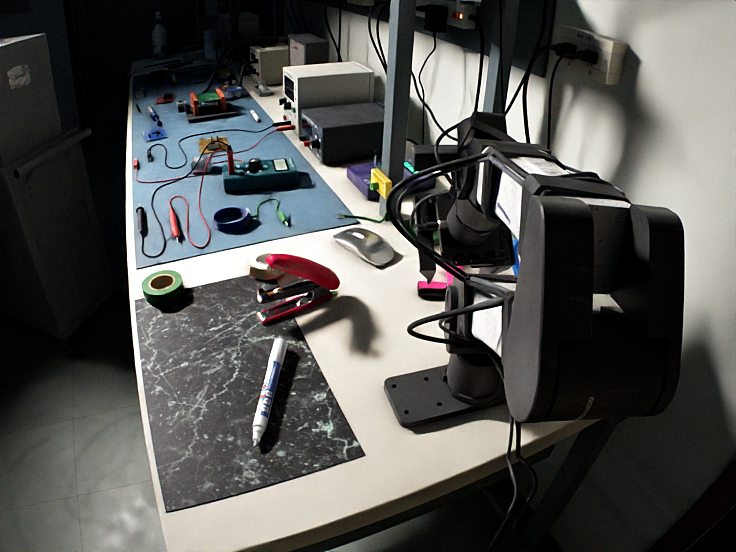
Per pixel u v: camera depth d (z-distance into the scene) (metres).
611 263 0.283
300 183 1.010
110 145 3.284
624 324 0.259
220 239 0.830
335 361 0.618
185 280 0.737
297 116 1.180
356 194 0.982
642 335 0.253
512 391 0.283
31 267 1.398
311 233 0.858
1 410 1.379
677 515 0.721
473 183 0.462
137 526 1.141
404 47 0.722
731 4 0.478
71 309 1.588
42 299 1.479
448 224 0.609
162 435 0.508
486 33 0.935
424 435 0.531
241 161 1.096
